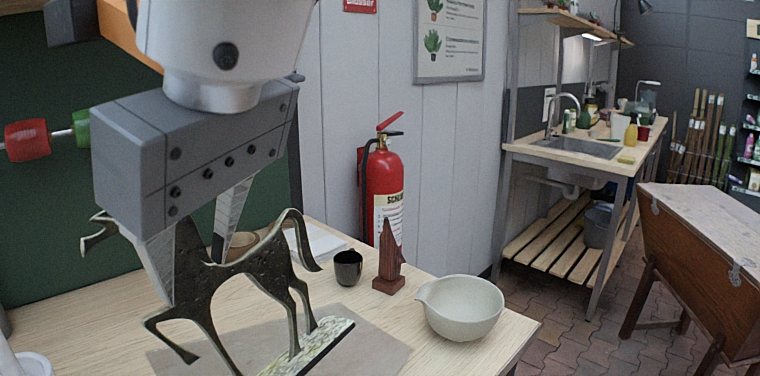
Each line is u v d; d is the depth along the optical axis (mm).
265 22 155
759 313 753
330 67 1161
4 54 528
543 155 1881
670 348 1551
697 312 1155
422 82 1464
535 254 2224
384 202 1231
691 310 1205
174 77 175
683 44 3451
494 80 1894
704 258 1094
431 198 1699
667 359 1484
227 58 146
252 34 154
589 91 2941
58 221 668
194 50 150
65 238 684
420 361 575
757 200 2801
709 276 1063
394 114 1276
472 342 611
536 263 2123
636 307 1612
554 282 2267
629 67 3998
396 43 1340
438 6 1451
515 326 643
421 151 1578
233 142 211
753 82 2888
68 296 683
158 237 205
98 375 494
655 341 1625
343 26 1160
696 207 1326
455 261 1995
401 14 1326
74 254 702
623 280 2208
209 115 182
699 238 1121
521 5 1971
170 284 242
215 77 158
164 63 153
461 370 550
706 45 3251
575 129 2478
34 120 533
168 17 143
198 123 174
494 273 2272
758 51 2760
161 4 142
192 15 142
